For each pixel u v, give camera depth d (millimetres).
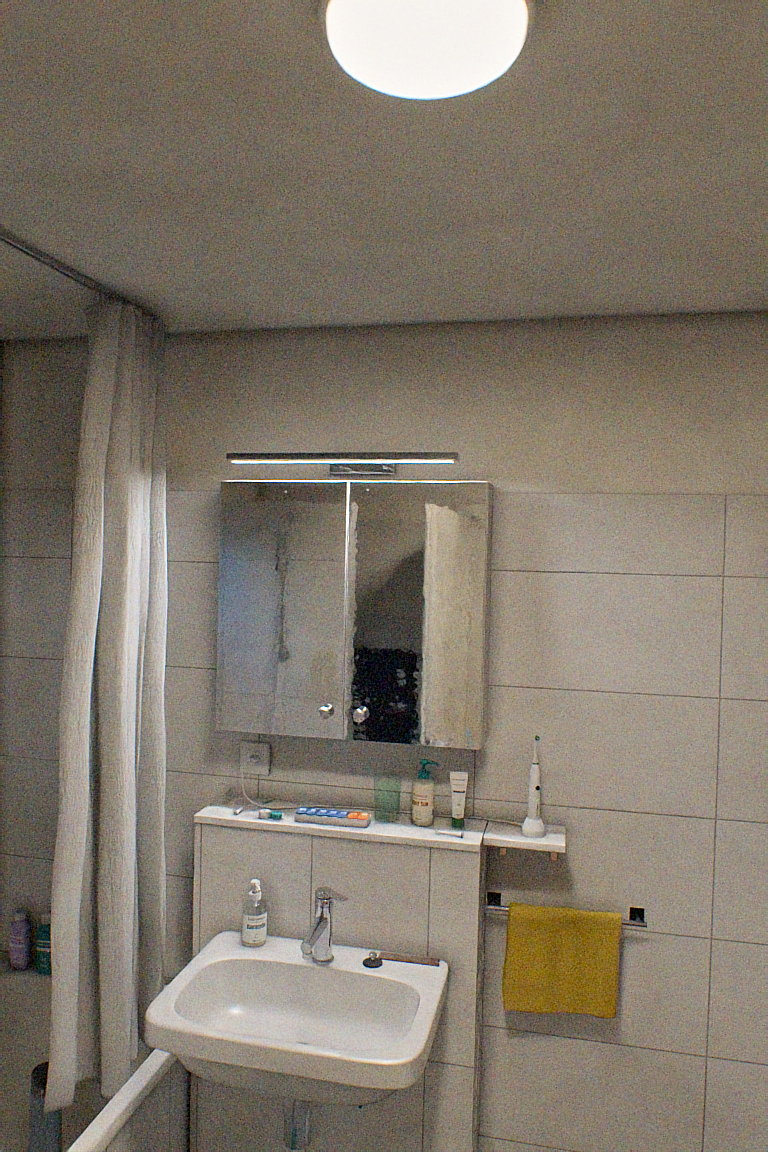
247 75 1083
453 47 887
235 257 1768
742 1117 2067
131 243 1698
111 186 1428
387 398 2270
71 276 1870
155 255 1765
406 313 2155
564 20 953
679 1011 2101
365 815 2132
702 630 2085
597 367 2145
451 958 2036
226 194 1453
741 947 2067
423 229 1591
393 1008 1928
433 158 1302
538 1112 2181
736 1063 2070
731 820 2071
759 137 1206
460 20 856
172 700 2412
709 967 2084
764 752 2053
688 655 2093
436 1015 1810
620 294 1953
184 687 2403
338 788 2301
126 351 2015
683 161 1288
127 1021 2012
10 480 2537
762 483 2057
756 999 2059
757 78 1056
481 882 2076
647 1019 2118
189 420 2402
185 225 1597
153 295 2048
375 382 2278
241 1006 1999
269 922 2143
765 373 2054
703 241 1612
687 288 1895
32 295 2065
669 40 984
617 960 2070
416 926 2056
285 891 2132
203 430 2393
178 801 2410
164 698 2418
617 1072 2136
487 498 2081
